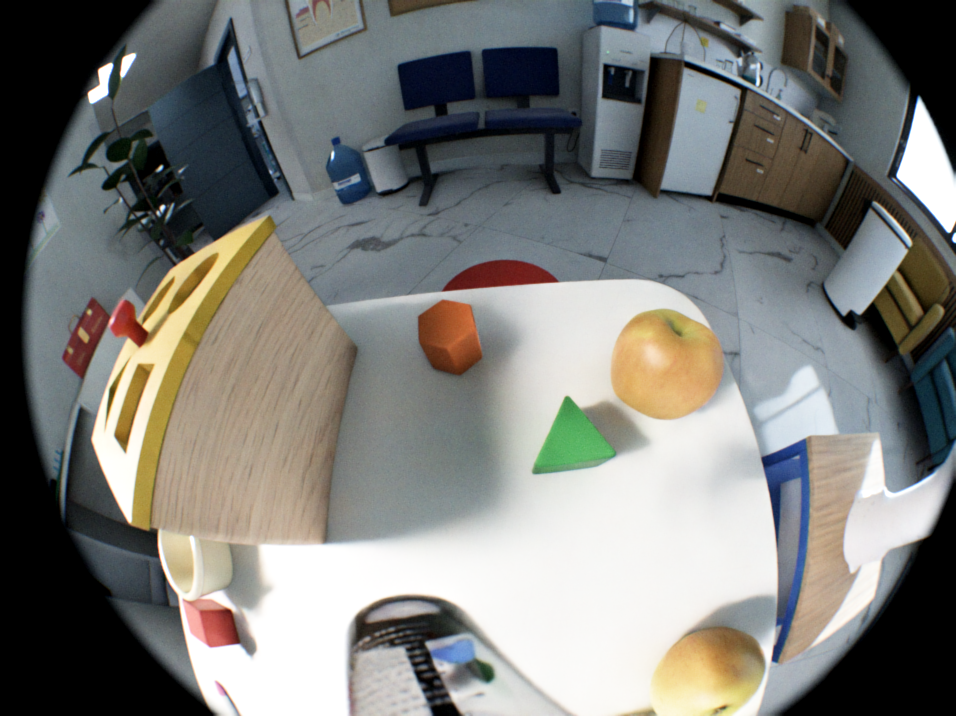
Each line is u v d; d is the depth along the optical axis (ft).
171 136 2.627
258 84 3.007
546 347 0.660
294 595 0.286
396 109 4.395
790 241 3.702
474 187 4.947
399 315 0.761
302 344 0.462
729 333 2.481
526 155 5.521
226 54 2.348
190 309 0.218
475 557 0.387
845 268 2.058
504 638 0.275
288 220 5.513
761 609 0.165
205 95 2.877
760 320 2.536
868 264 1.465
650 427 0.511
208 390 0.225
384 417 0.574
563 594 0.327
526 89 3.987
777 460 1.057
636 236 3.642
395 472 0.496
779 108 2.155
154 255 1.520
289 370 0.415
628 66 2.927
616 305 0.724
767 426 1.759
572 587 0.334
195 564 0.165
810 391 1.813
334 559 0.366
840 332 2.160
